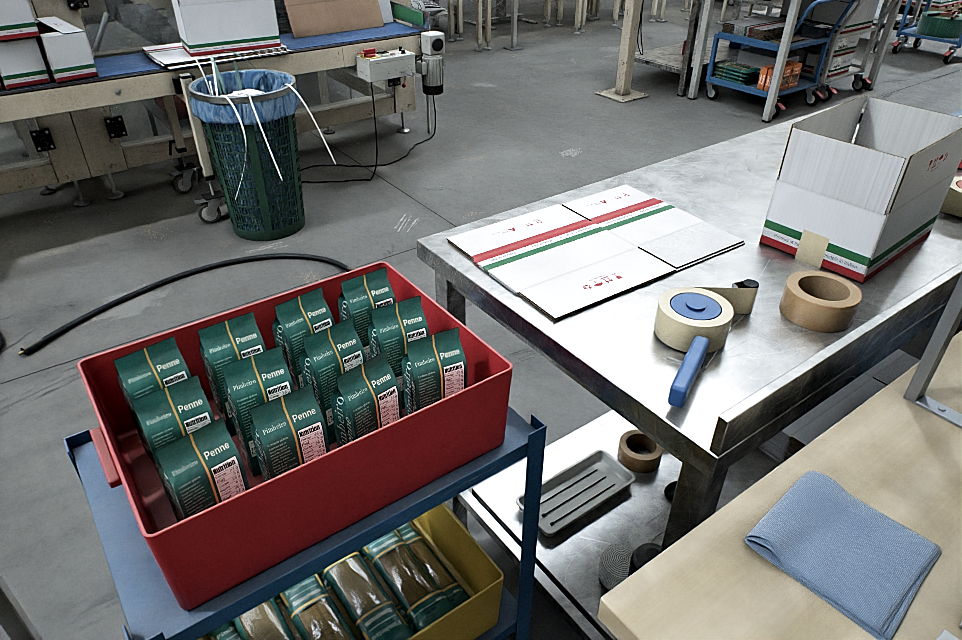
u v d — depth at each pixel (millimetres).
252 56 3017
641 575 689
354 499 870
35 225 3191
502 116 4562
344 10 3465
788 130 1814
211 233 3134
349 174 3721
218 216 3217
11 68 2570
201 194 3170
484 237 1280
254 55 3032
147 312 2593
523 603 1269
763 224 1349
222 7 2906
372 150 4024
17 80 2598
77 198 3442
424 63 3454
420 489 949
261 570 831
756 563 702
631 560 1280
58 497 1847
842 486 788
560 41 6412
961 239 1301
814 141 1131
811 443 846
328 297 1142
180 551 734
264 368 905
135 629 775
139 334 2474
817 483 772
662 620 649
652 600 666
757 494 778
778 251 1257
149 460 985
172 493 793
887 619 647
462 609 1171
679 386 865
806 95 4780
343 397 865
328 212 3325
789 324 1061
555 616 1567
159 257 2945
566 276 1164
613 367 969
